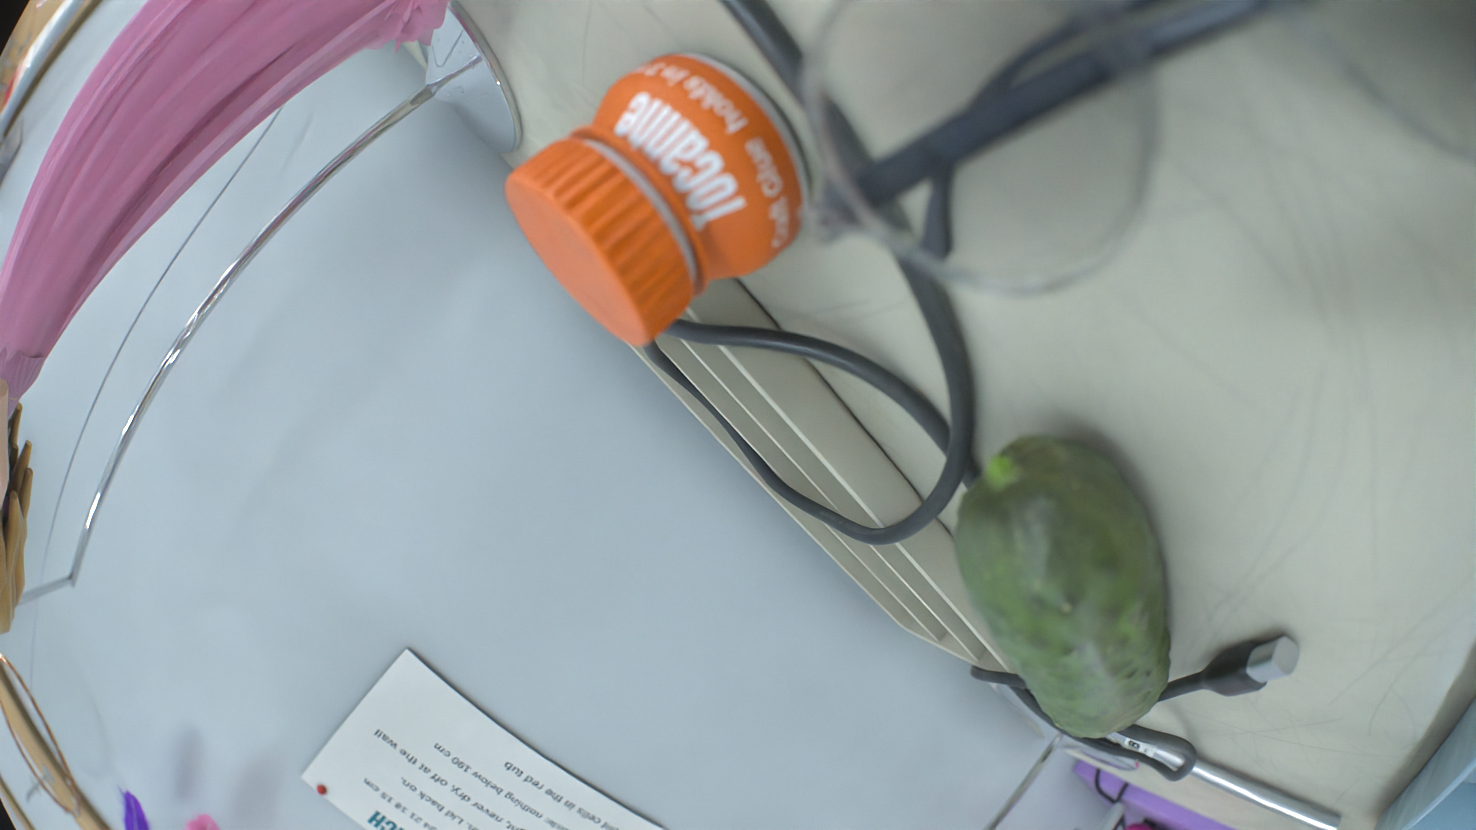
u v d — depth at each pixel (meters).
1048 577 0.090
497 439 0.266
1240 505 0.085
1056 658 0.099
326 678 0.216
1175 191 0.057
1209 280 0.062
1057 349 0.100
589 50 0.126
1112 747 0.259
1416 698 0.050
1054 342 0.100
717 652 0.314
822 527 0.317
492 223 0.261
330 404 0.226
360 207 0.228
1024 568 0.093
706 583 0.312
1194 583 0.114
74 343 0.120
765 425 0.223
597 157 0.091
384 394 0.239
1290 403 0.062
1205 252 0.060
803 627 0.337
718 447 0.315
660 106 0.094
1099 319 0.086
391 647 0.236
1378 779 0.070
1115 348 0.088
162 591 0.163
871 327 0.146
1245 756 0.148
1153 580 0.092
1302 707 0.098
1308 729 0.100
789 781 0.334
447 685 0.246
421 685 0.239
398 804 0.224
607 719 0.286
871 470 0.199
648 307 0.104
